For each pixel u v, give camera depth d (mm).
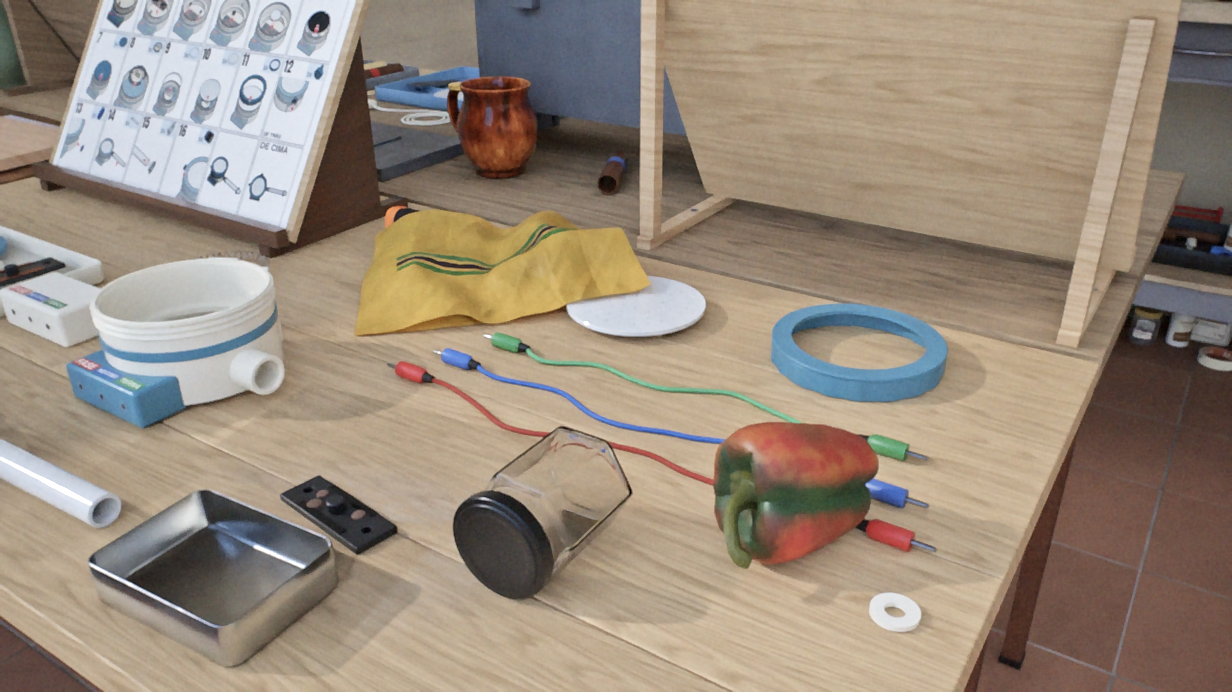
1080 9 688
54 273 826
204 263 752
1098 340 777
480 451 631
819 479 499
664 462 615
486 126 1136
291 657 467
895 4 760
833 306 790
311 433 652
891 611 495
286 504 579
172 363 660
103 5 1156
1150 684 1497
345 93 971
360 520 557
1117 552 1784
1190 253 2365
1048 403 686
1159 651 1559
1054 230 879
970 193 892
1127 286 876
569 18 1163
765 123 948
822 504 505
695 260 937
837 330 795
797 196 1018
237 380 678
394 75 1690
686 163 1244
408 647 473
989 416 670
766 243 979
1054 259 937
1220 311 2298
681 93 972
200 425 662
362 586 513
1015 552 538
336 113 967
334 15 962
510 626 486
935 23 757
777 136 955
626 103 1164
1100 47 705
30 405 687
